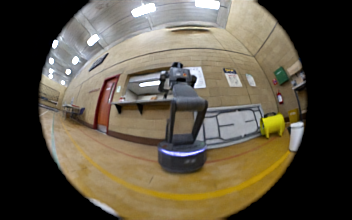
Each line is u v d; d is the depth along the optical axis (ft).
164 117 4.571
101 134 4.249
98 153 1.553
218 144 3.095
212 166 1.535
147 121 4.635
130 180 0.897
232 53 5.656
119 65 7.378
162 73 3.052
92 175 0.489
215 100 4.442
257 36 3.075
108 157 1.594
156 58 6.488
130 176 1.044
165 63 6.050
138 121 4.715
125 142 3.890
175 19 10.284
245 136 2.860
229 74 4.883
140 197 0.477
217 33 7.487
